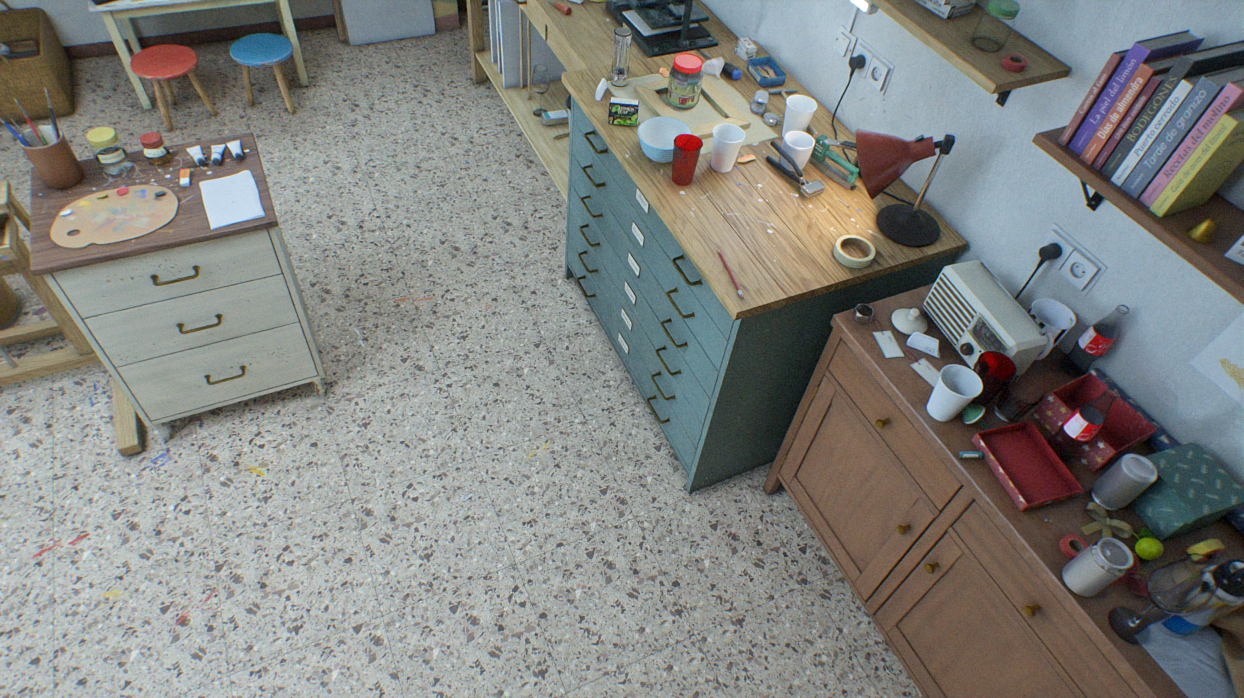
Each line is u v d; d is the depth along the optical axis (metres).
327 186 3.370
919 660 2.011
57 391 2.590
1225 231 1.408
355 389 2.687
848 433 2.026
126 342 2.145
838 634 2.260
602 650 2.177
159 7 3.344
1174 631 1.411
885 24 2.127
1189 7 1.448
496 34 3.698
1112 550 1.399
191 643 2.107
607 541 2.391
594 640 2.193
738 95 2.431
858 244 2.004
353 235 3.185
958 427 1.703
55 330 2.702
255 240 2.080
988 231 1.999
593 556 2.356
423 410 2.652
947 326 1.841
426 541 2.345
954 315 1.808
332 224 3.217
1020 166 1.861
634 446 2.624
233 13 3.973
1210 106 1.303
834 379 2.004
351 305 2.936
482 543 2.355
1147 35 1.526
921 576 1.899
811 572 2.378
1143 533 1.543
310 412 2.612
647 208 2.193
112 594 2.175
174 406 2.389
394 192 3.380
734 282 1.878
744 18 2.712
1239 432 1.574
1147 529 1.559
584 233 2.666
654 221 2.179
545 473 2.530
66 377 2.628
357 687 2.066
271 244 2.111
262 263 2.143
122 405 2.502
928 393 1.759
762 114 2.377
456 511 2.417
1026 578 1.580
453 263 3.125
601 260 2.671
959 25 1.767
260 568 2.254
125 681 2.035
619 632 2.213
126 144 3.443
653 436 2.657
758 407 2.274
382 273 3.058
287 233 3.161
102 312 2.046
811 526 2.327
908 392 1.756
